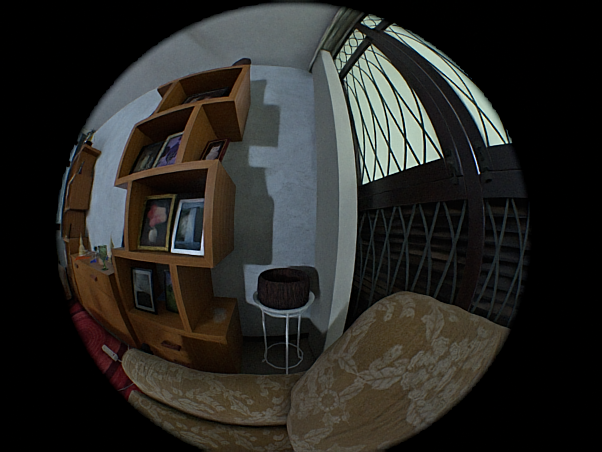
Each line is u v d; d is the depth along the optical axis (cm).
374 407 8.0
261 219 95.9
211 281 89.2
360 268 72.6
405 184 41.7
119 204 66.1
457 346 6.4
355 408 10.0
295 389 24.6
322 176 82.4
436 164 26.9
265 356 75.5
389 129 45.0
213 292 91.7
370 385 12.2
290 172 97.6
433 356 8.6
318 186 88.6
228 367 53.3
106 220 60.8
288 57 71.3
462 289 18.7
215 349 51.6
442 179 26.4
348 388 14.7
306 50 59.5
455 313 12.1
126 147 33.0
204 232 49.0
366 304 66.6
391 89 33.1
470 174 15.7
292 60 76.2
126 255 39.6
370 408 8.2
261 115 89.5
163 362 22.2
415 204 39.4
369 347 19.0
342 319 68.3
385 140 47.9
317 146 87.9
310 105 96.4
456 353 5.5
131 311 40.8
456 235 23.8
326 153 74.6
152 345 42.3
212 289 89.5
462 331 7.7
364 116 59.0
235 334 73.1
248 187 92.7
